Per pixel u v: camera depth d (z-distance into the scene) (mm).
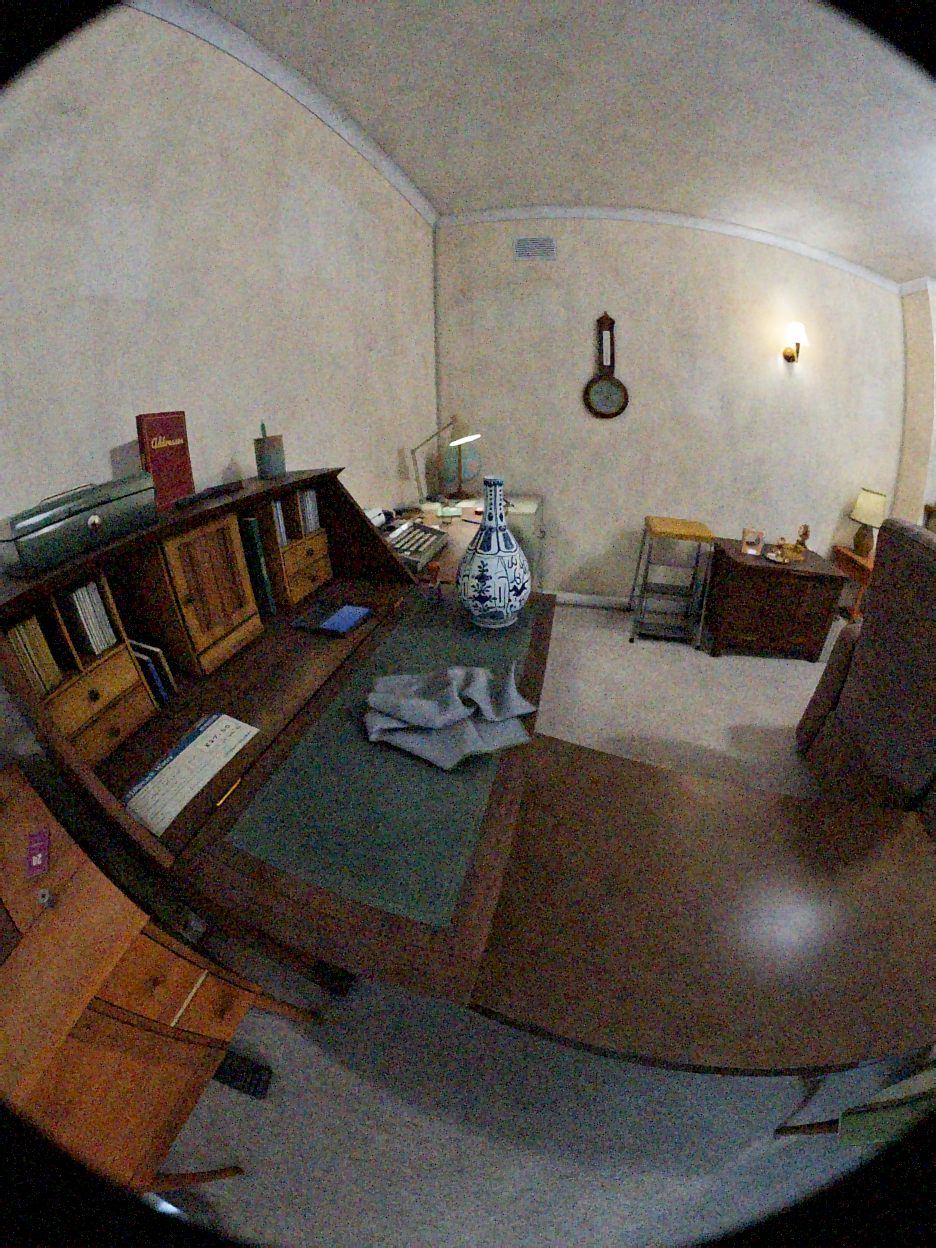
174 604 533
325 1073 379
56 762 322
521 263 1712
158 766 397
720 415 1812
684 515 2111
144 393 556
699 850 568
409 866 325
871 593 798
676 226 1374
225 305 681
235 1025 274
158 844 281
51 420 373
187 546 540
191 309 592
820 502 1808
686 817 643
